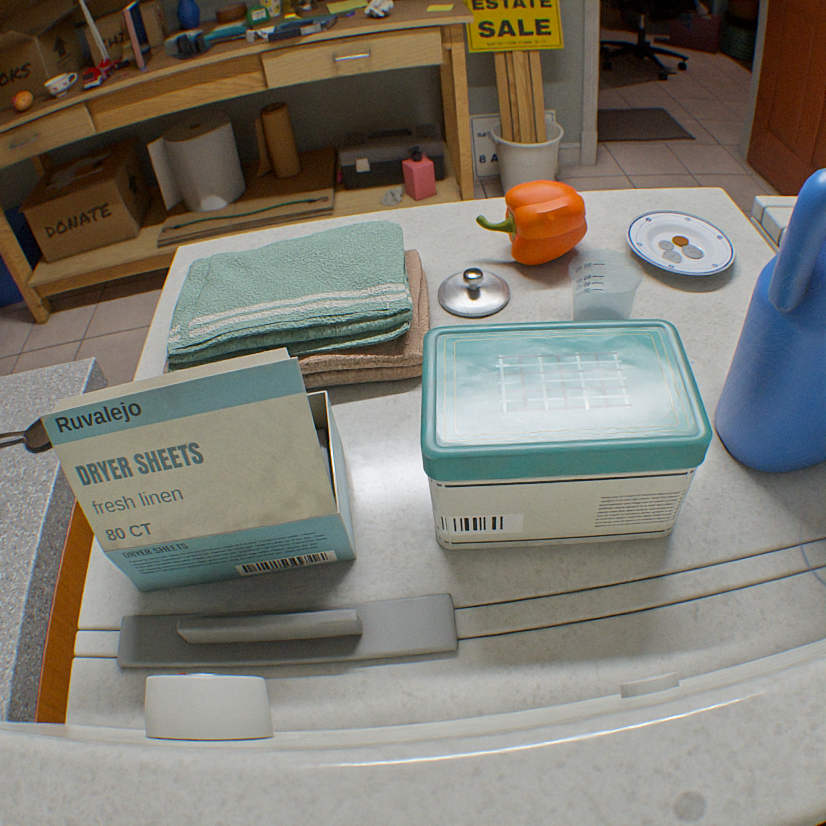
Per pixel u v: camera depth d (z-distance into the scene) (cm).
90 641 40.2
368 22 155.5
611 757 18.5
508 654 38.2
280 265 57.3
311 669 38.5
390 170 211.8
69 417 33.5
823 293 33.2
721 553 40.9
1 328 225.4
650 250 61.5
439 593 41.4
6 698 37.5
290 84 166.2
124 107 164.0
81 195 196.8
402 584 42.0
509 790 18.2
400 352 52.6
